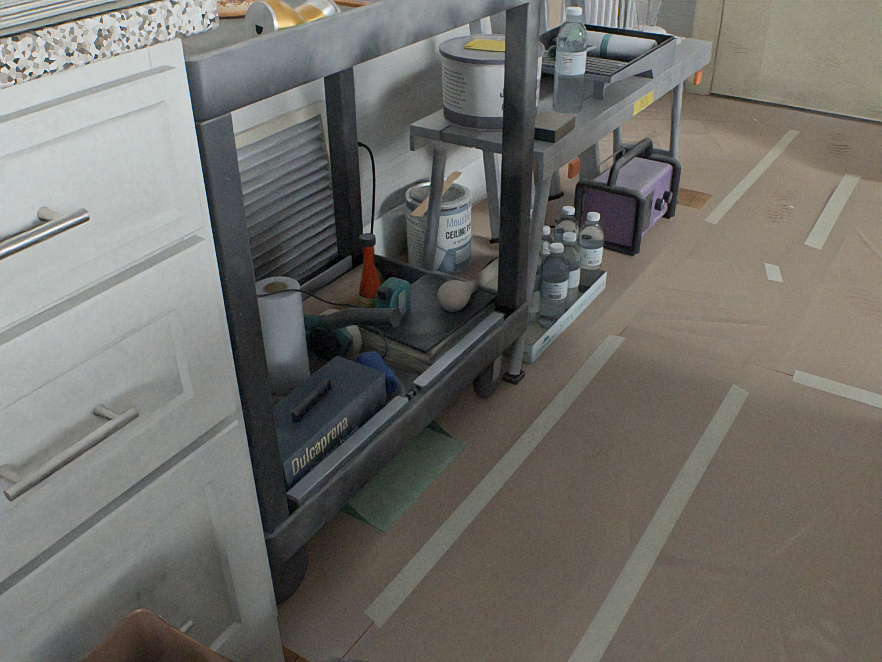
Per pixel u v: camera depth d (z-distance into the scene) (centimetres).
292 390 148.7
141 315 75.4
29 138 61.2
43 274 65.9
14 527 70.0
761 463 155.4
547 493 149.1
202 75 80.7
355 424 134.4
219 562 97.1
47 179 63.6
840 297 206.7
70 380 71.7
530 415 168.0
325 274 172.4
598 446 159.8
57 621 77.8
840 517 143.3
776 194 261.2
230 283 93.5
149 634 79.8
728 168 279.3
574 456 157.5
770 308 202.7
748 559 135.7
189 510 89.7
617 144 249.7
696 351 186.9
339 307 165.9
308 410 129.1
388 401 148.0
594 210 226.2
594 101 178.0
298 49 90.7
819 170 278.2
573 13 160.7
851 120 322.7
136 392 77.8
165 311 78.0
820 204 254.7
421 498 148.3
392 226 219.9
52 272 66.5
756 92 338.8
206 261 80.4
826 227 240.4
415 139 167.5
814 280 214.1
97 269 69.8
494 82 156.2
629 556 136.5
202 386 84.9
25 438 68.8
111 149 67.7
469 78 156.9
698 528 141.7
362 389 134.2
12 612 72.2
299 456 122.7
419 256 215.7
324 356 155.6
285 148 175.3
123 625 76.8
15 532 70.2
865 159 286.6
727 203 254.8
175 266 77.2
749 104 338.5
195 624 95.4
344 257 185.9
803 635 122.9
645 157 239.6
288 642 122.8
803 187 265.9
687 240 233.8
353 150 171.0
